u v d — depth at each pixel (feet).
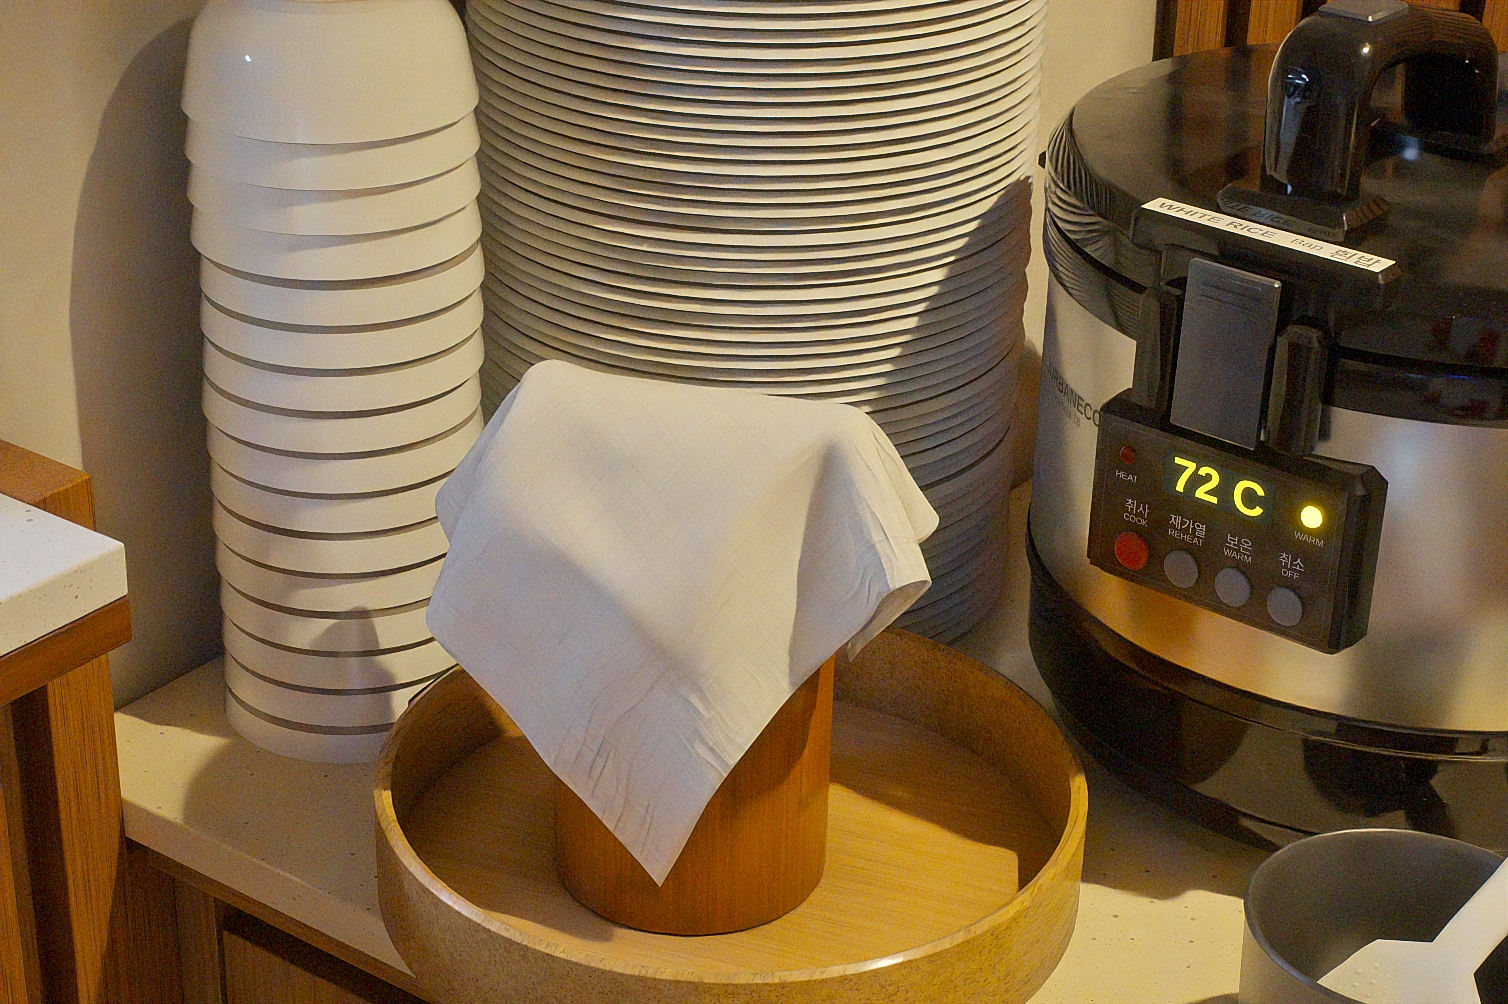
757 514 3.369
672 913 3.591
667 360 4.022
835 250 3.953
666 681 3.422
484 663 3.544
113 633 3.558
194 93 3.685
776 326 3.986
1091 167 3.675
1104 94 3.965
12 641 3.407
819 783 3.633
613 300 4.034
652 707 3.444
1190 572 3.582
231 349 3.803
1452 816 3.631
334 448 3.813
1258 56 4.143
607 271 4.020
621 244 3.971
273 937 4.034
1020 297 4.331
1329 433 3.436
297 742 4.035
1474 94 3.653
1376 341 3.343
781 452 3.367
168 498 4.137
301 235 3.677
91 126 3.800
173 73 3.901
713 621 3.385
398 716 4.030
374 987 3.929
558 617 3.460
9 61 3.648
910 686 4.102
